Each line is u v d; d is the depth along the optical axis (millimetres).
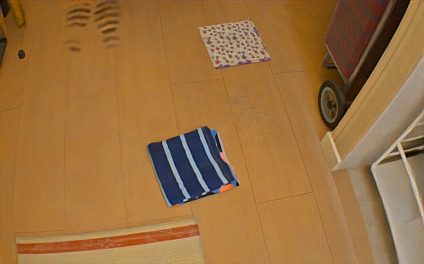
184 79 1231
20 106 1128
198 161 1034
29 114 1114
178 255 916
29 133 1076
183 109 1165
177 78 1231
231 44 1330
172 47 1307
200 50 1308
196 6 1444
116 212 969
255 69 1278
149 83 1212
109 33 1331
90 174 1022
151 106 1163
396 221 899
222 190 1010
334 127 1095
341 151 1019
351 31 950
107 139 1088
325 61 1264
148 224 959
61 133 1086
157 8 1423
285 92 1233
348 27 962
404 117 837
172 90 1203
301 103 1214
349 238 970
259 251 940
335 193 1045
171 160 1022
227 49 1314
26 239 888
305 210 1011
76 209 961
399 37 657
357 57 965
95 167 1035
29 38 1306
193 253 922
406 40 634
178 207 992
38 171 1010
